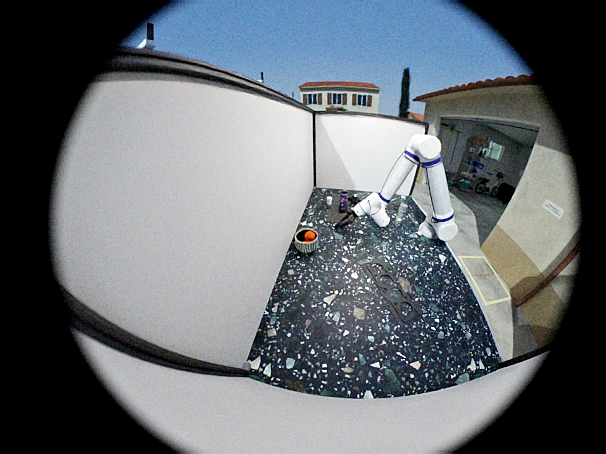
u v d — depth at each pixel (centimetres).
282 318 64.1
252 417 11.0
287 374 43.5
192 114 21.3
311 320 63.6
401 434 7.8
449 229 81.2
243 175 44.7
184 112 19.4
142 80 9.1
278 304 70.1
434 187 74.7
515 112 79.9
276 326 60.6
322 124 143.4
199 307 28.2
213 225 34.0
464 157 364.6
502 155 304.8
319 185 188.6
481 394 11.1
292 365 46.7
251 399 18.4
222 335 35.2
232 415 9.7
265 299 68.0
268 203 66.1
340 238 111.2
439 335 49.5
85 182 6.4
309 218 133.2
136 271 14.5
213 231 34.1
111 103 6.5
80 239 6.2
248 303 52.0
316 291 76.6
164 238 20.4
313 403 25.5
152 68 9.1
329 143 155.1
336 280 82.0
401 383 36.8
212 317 32.2
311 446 6.7
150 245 17.5
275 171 69.5
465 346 41.0
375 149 150.1
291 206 101.9
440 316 57.2
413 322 57.9
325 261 93.7
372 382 39.4
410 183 164.7
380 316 63.1
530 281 77.5
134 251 14.5
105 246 9.8
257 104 43.5
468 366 33.1
